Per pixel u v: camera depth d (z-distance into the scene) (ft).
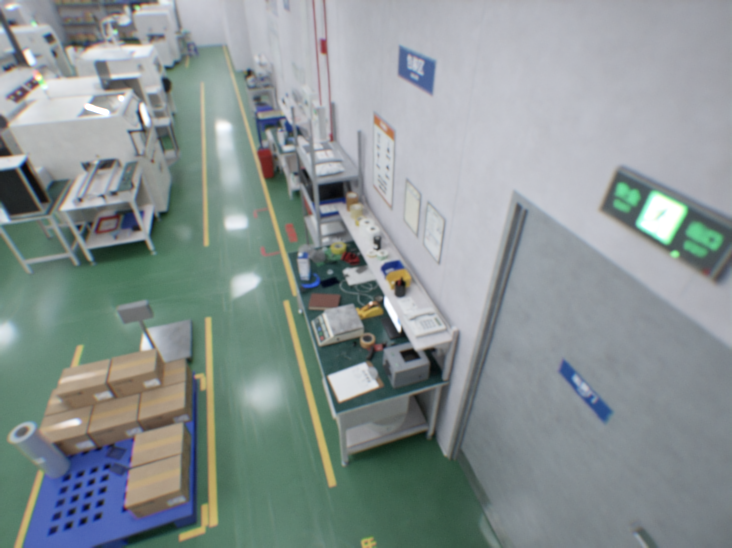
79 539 8.085
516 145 5.081
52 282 15.322
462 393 8.170
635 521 4.663
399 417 9.621
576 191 4.301
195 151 25.599
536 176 4.845
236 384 11.525
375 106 9.726
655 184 3.401
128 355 10.154
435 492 9.128
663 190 3.320
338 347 9.368
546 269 5.263
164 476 8.403
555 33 4.149
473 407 8.235
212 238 17.580
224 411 10.842
